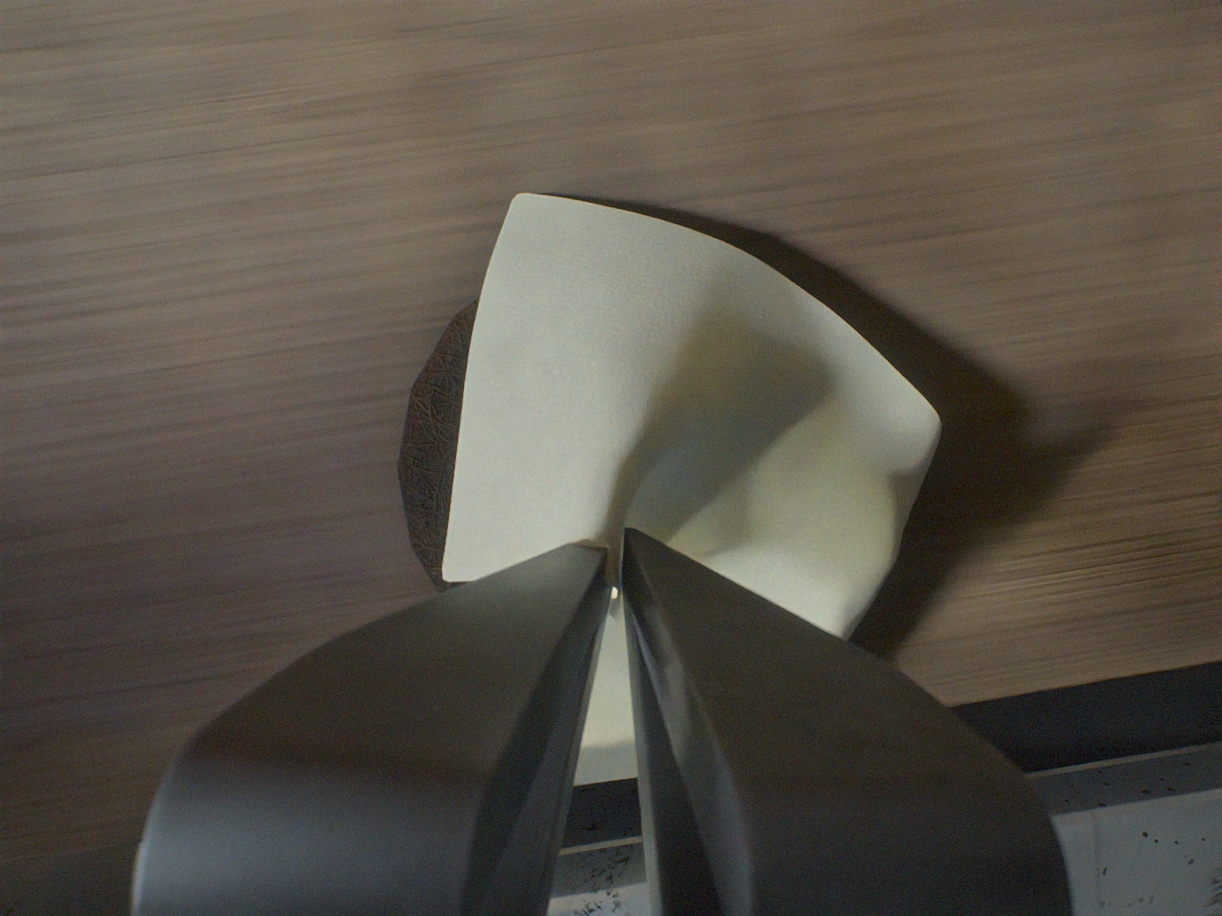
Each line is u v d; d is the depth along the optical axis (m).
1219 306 0.155
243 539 0.151
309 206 0.143
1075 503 0.159
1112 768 0.167
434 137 0.142
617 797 0.186
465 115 0.142
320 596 0.153
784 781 0.050
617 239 0.138
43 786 0.155
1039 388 0.155
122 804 0.156
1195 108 0.149
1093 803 0.157
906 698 0.063
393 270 0.145
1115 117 0.149
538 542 0.114
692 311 0.132
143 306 0.144
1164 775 0.162
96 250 0.142
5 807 0.155
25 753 0.154
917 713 0.060
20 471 0.146
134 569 0.150
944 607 0.160
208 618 0.152
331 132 0.141
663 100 0.144
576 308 0.132
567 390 0.124
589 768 0.160
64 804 0.156
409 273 0.145
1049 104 0.148
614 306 0.131
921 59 0.145
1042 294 0.153
